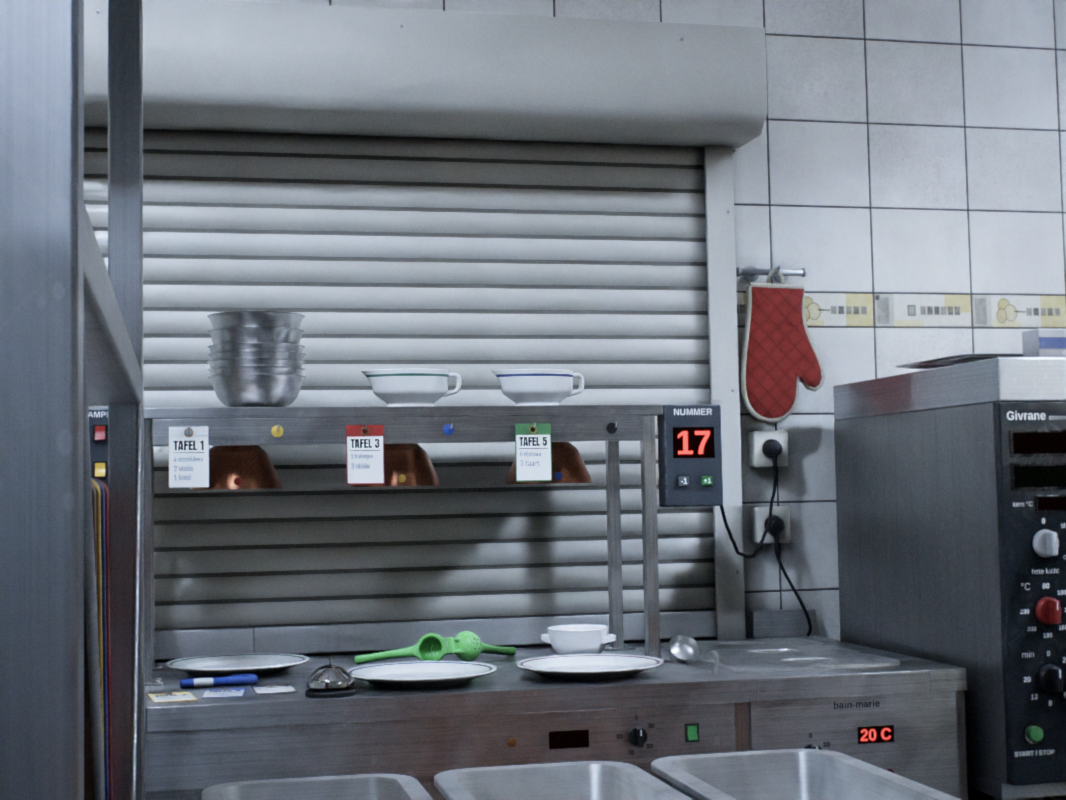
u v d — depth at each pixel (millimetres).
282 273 3269
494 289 3371
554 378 3118
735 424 3446
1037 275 3709
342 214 3306
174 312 3217
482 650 3086
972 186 3686
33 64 528
